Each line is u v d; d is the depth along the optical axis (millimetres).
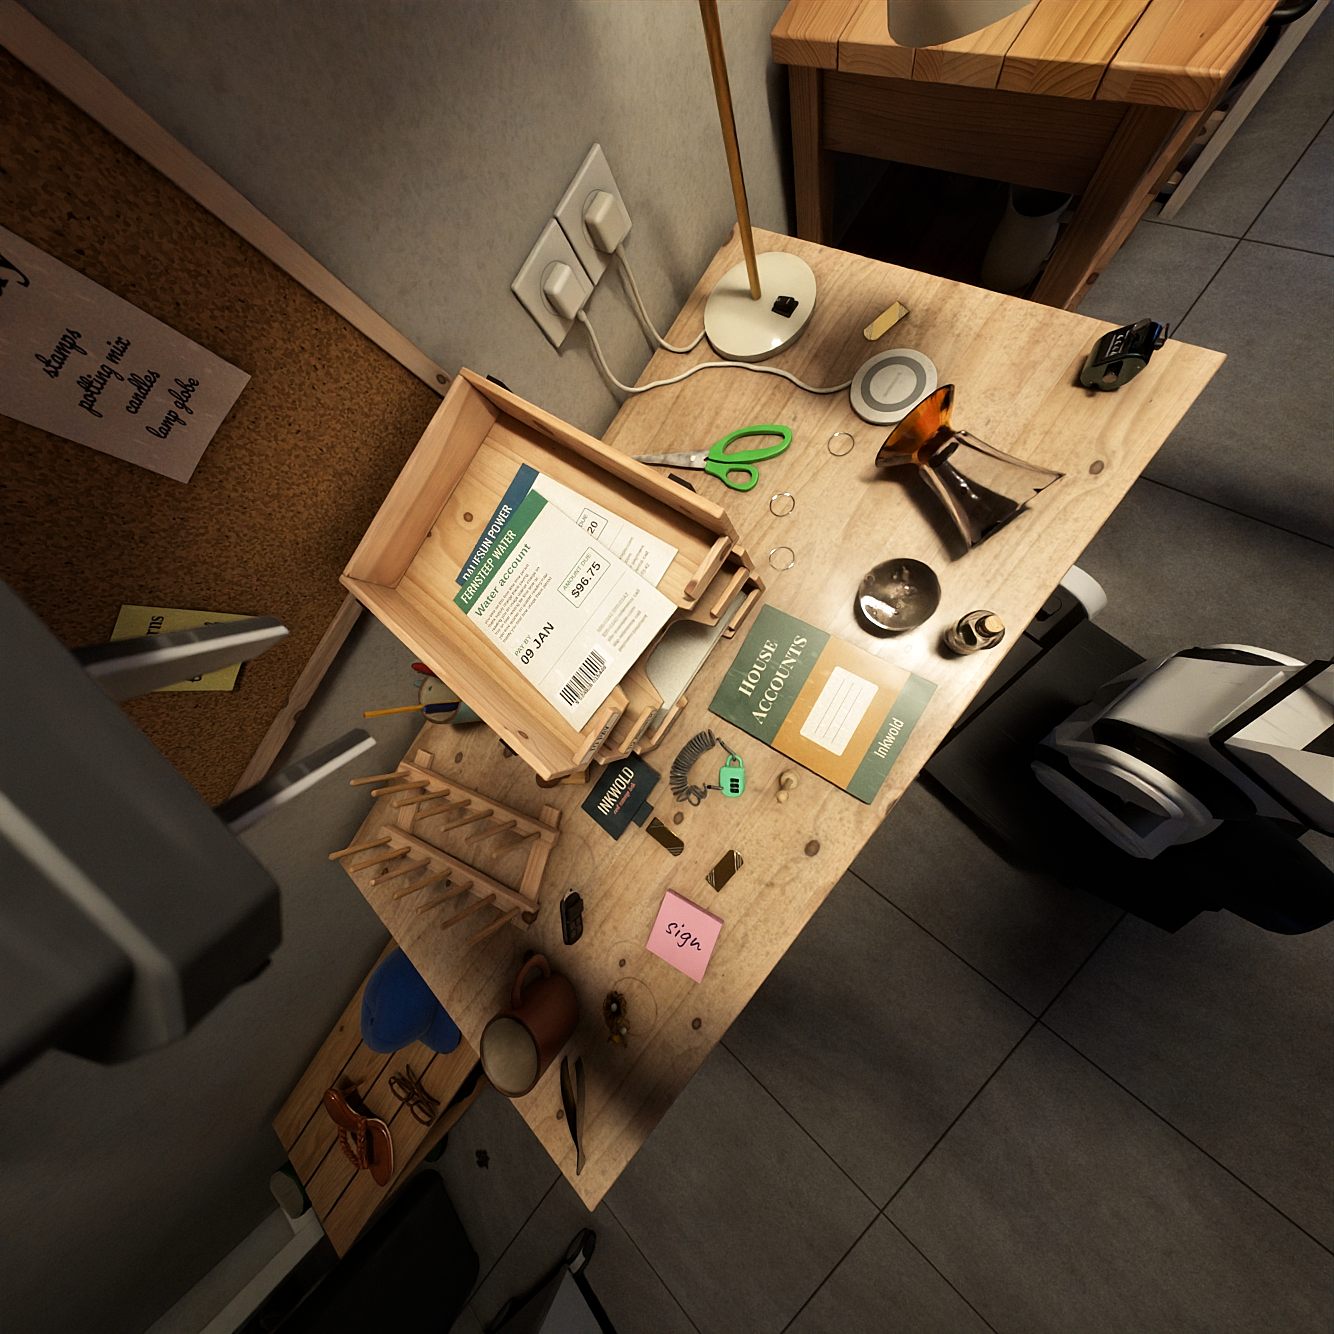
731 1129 1159
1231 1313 842
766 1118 1136
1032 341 497
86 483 311
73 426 292
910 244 825
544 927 603
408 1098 943
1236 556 974
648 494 409
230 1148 1030
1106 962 961
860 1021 1096
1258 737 409
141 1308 1130
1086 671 900
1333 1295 805
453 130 366
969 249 790
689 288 666
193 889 97
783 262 583
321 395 386
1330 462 944
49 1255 745
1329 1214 818
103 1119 670
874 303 561
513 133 398
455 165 380
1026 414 490
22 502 295
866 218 859
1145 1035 927
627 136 476
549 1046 501
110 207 261
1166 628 998
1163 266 1085
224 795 522
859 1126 1070
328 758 149
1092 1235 916
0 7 208
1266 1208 844
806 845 509
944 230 808
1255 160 1051
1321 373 966
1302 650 922
